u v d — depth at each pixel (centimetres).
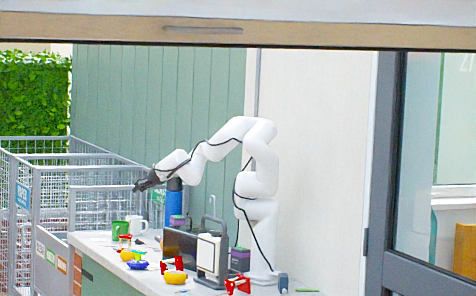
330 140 467.3
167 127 620.3
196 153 498.3
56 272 590.4
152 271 497.0
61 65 766.2
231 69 550.2
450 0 235.1
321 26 222.0
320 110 474.1
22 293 649.9
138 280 482.8
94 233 566.8
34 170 622.7
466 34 234.1
